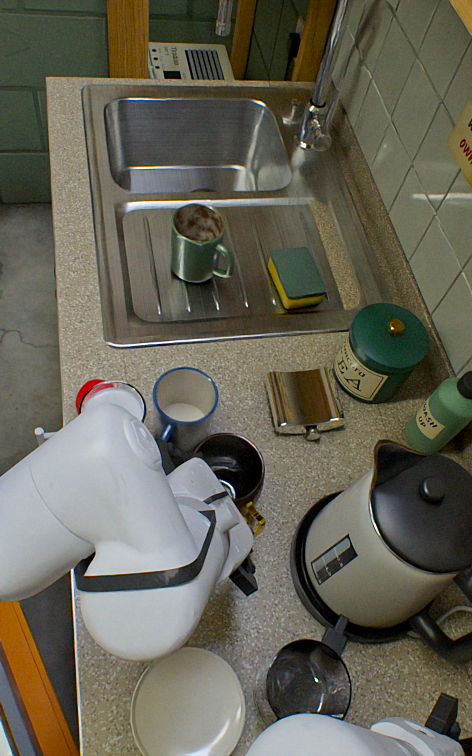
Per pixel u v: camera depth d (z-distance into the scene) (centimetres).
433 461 58.9
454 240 83.5
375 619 65.5
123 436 36.1
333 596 66.4
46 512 35.0
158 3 165.7
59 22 165.0
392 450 60.8
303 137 112.5
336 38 97.3
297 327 92.0
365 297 97.3
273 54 157.3
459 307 83.8
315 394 83.4
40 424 174.0
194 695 63.9
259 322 91.6
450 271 85.2
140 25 112.2
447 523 55.3
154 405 72.1
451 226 83.9
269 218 104.2
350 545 59.9
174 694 63.6
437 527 55.0
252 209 104.7
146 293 92.1
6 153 196.9
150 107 116.6
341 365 85.5
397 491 56.5
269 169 121.4
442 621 72.9
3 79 175.6
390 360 78.8
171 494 38.5
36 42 168.4
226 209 103.7
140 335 87.2
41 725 118.4
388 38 96.2
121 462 35.2
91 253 93.9
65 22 165.3
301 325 92.5
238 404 84.1
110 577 34.6
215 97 118.0
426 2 85.3
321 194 108.3
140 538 35.0
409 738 38.3
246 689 66.0
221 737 62.2
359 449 83.3
